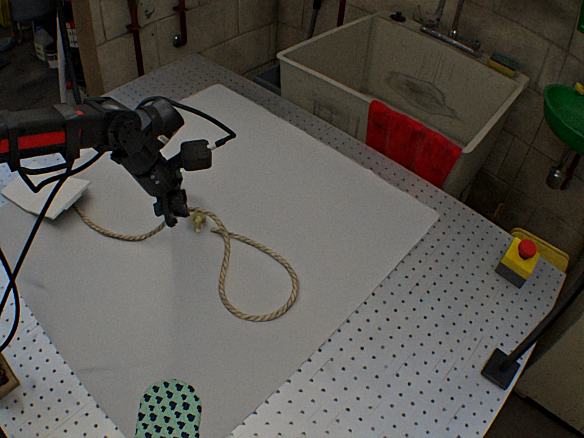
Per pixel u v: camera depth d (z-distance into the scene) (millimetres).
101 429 595
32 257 795
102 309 736
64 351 674
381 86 1604
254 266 820
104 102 591
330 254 848
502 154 1547
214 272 806
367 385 679
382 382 683
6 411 579
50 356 666
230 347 709
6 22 3291
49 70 2766
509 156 1529
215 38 1720
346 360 708
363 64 1576
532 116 1372
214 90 1200
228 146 1041
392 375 692
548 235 1569
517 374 690
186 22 1556
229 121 1107
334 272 821
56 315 717
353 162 1029
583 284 482
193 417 619
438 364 706
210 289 781
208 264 816
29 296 736
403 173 1019
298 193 951
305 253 846
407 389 675
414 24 1444
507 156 1536
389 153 1093
